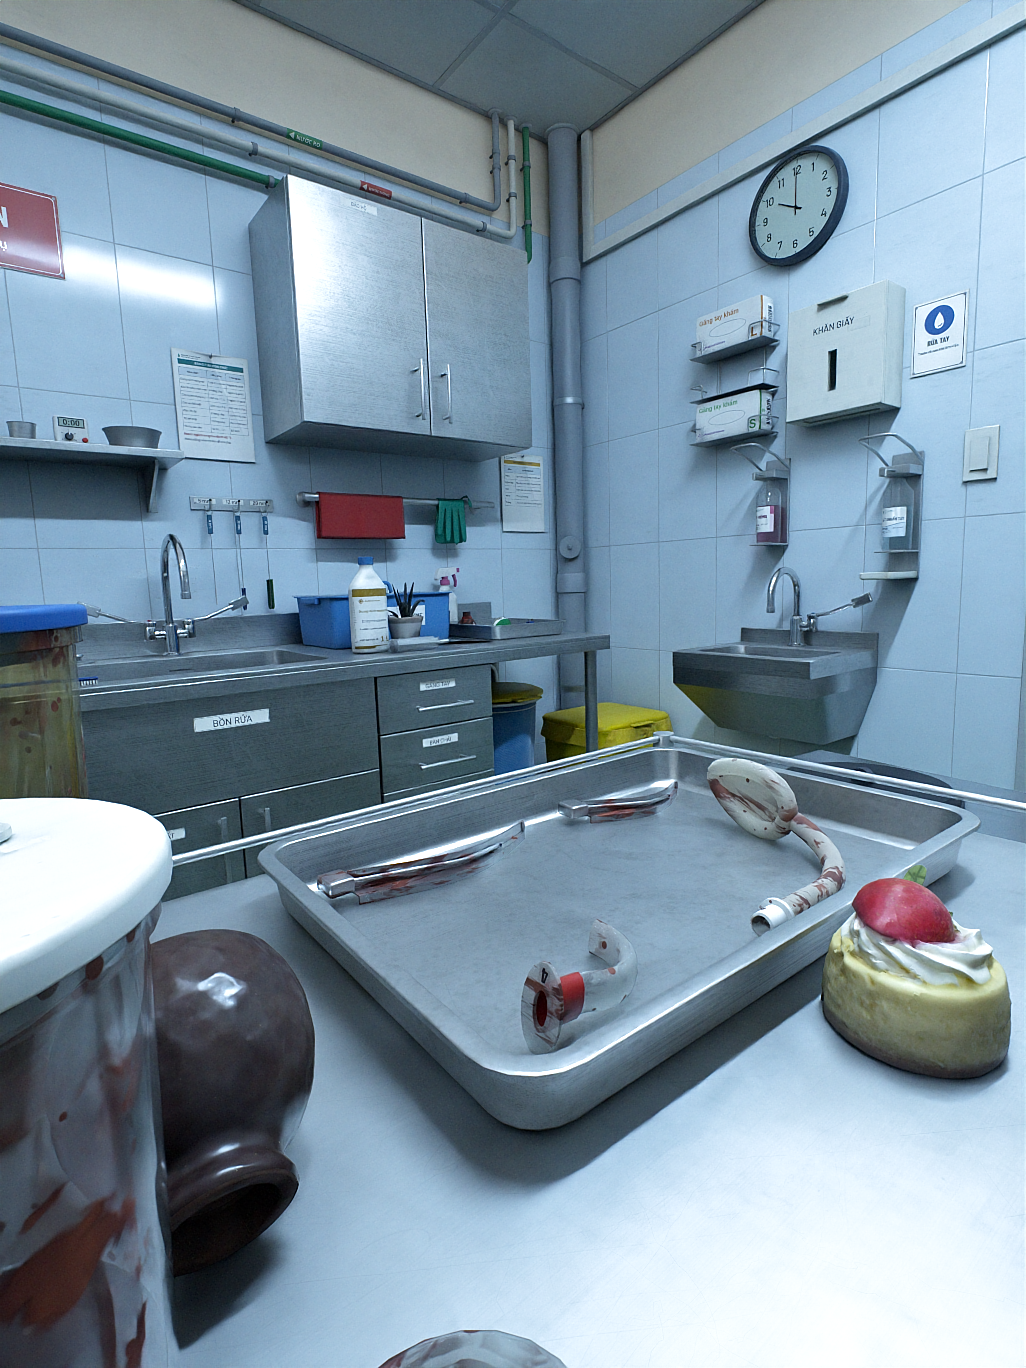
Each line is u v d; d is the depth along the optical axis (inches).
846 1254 8.85
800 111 78.08
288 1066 9.53
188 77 75.68
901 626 75.35
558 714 100.05
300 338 72.89
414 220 79.55
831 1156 10.33
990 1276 8.51
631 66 89.75
